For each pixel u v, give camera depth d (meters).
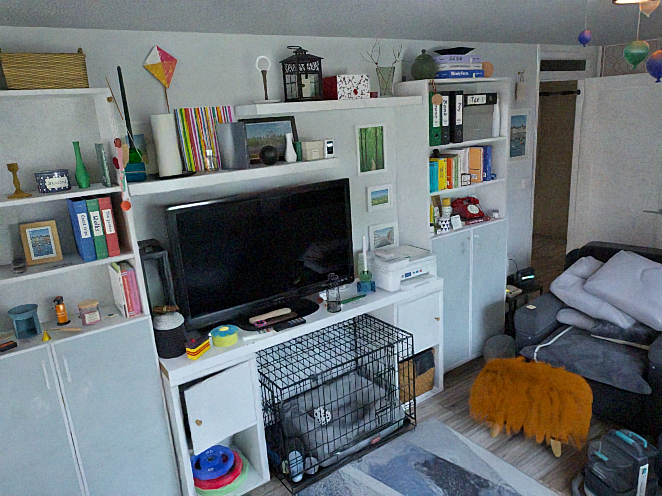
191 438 2.370
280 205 2.577
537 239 6.748
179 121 2.368
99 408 2.127
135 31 2.209
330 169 2.953
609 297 2.894
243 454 2.770
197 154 2.427
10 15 1.768
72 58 1.859
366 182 3.130
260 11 1.980
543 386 2.606
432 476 2.554
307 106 2.488
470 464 2.621
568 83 6.173
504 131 3.411
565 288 3.125
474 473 2.555
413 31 2.780
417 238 3.216
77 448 2.102
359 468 2.645
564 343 2.943
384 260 2.928
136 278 2.177
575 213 4.727
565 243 6.480
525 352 3.013
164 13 1.901
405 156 3.151
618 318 2.868
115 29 2.153
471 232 3.345
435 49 3.257
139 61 2.241
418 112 2.981
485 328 3.644
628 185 4.238
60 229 2.164
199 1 1.746
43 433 2.015
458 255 3.314
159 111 2.331
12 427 1.945
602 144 4.346
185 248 2.325
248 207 2.474
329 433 2.630
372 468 2.639
